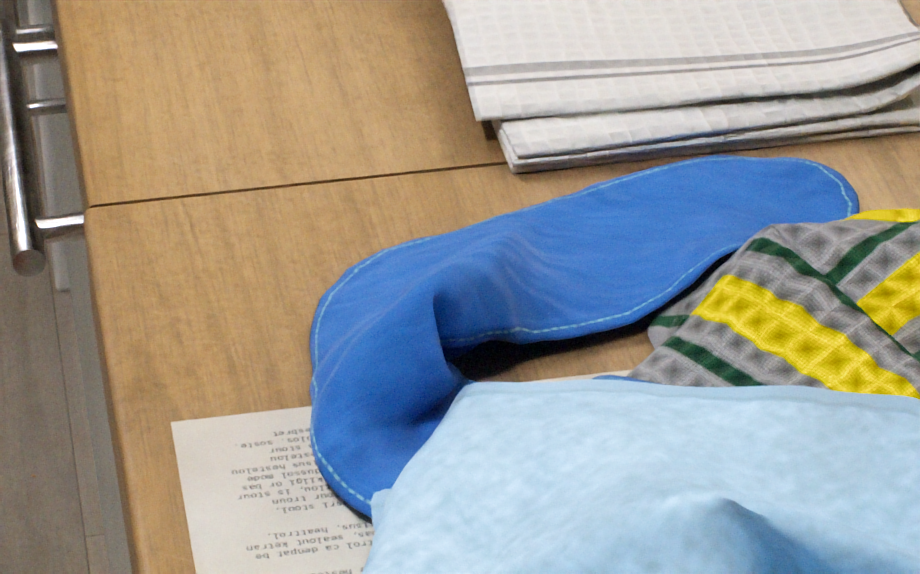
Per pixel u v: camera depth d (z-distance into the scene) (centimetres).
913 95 81.2
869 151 79.5
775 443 62.7
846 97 80.3
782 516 57.5
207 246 75.0
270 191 77.5
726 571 57.5
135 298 72.8
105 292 73.1
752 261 68.6
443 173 78.3
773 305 67.2
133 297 72.9
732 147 79.3
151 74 83.2
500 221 75.2
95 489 211.5
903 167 78.7
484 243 72.2
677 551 57.5
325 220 76.2
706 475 61.0
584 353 70.7
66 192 184.3
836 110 79.7
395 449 66.3
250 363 70.3
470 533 61.8
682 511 57.7
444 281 67.7
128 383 69.5
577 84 80.5
